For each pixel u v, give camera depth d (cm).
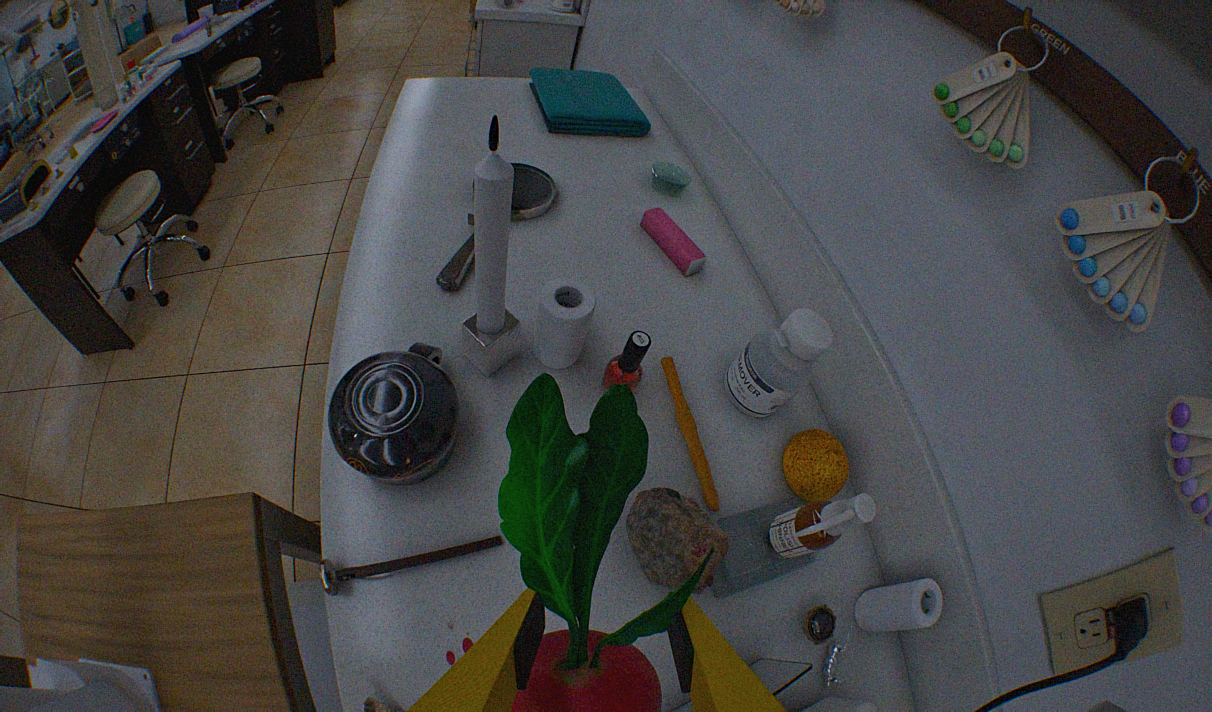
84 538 16.3
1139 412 12.6
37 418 61.5
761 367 43.7
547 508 10.4
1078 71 11.7
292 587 74.4
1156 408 11.2
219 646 18.8
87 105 171.2
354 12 330.4
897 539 32.1
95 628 12.5
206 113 130.3
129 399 88.6
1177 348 9.6
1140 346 12.5
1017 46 15.4
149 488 78.7
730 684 6.1
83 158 52.5
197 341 109.9
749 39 46.9
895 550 32.1
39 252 44.3
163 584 19.1
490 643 7.5
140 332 101.8
